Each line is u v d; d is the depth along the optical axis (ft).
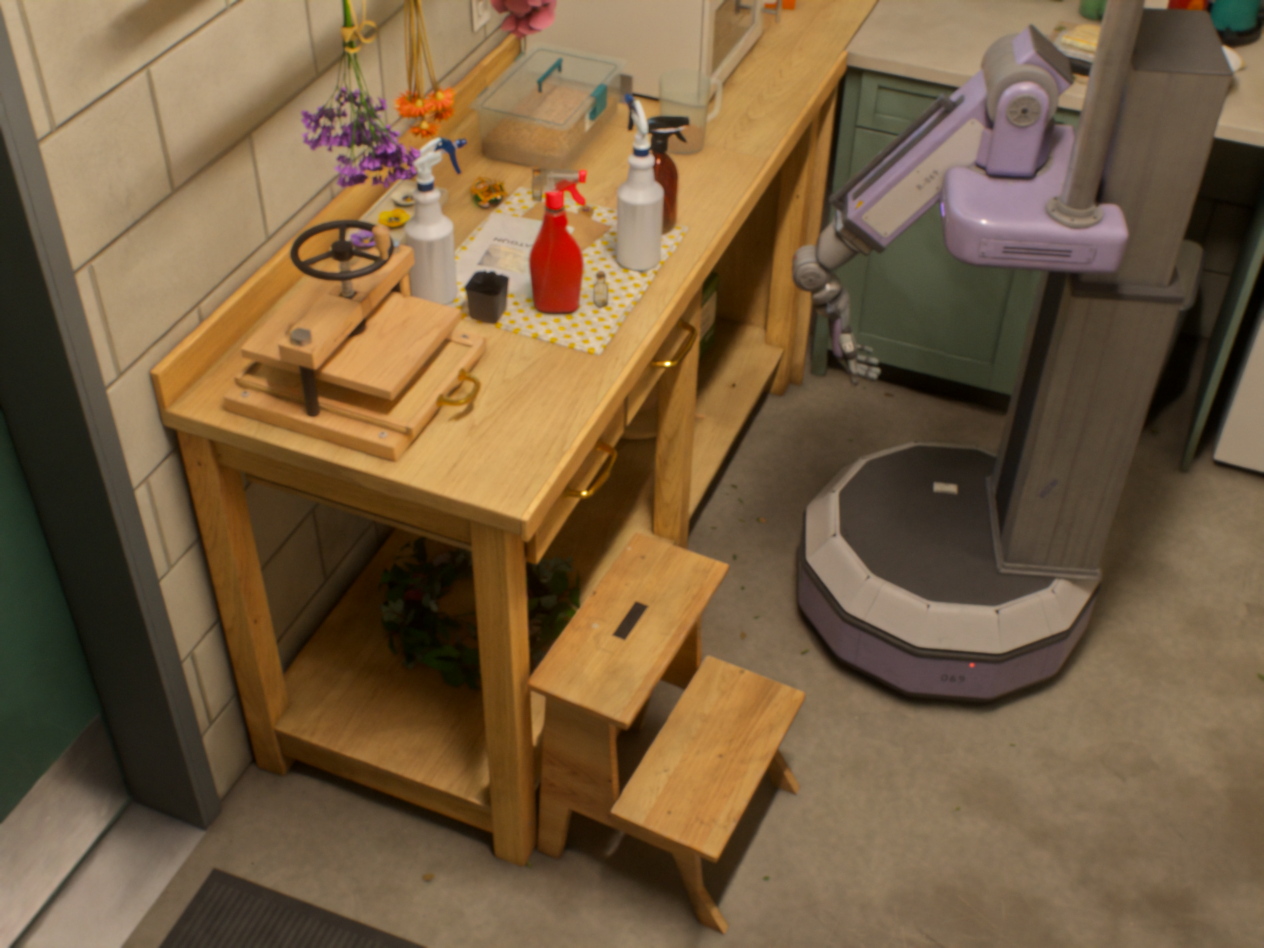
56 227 6.545
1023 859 9.188
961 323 11.777
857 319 12.113
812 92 10.189
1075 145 7.636
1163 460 11.930
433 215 7.969
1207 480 11.758
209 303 7.850
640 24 9.739
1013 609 9.614
